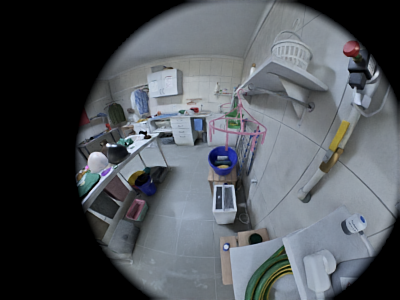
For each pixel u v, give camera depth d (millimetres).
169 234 690
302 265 67
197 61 1449
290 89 258
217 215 729
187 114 1814
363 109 93
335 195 186
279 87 373
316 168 271
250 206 1075
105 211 318
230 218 827
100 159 312
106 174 323
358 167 128
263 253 209
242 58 1559
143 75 1192
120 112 1375
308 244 92
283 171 481
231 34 737
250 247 225
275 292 101
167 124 2003
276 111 538
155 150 1960
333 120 195
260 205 772
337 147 163
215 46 1071
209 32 658
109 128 1156
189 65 1466
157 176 1239
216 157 1309
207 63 1539
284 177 469
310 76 164
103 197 336
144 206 757
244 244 479
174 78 1383
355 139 135
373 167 90
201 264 536
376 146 83
